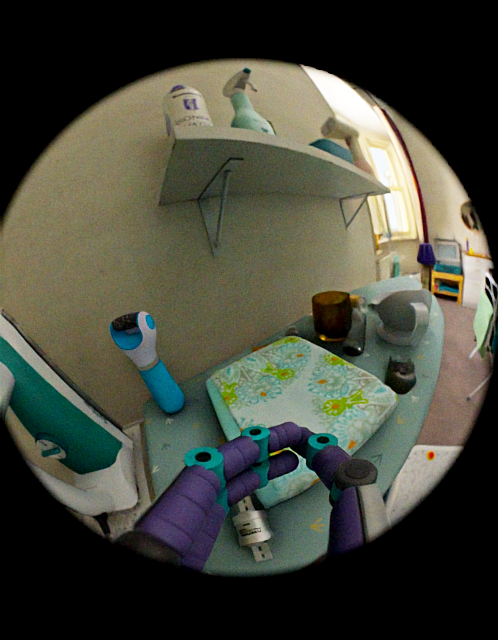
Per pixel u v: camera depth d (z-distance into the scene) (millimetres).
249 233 367
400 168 1280
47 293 193
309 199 433
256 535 64
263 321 432
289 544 60
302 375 210
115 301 267
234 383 235
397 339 240
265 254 397
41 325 193
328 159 198
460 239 1056
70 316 226
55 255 189
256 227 372
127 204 237
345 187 354
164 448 186
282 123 330
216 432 203
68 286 215
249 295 399
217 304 366
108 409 284
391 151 1217
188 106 140
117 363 286
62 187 156
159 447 188
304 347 261
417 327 177
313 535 62
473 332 755
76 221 196
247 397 200
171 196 242
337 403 151
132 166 217
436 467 217
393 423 130
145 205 254
